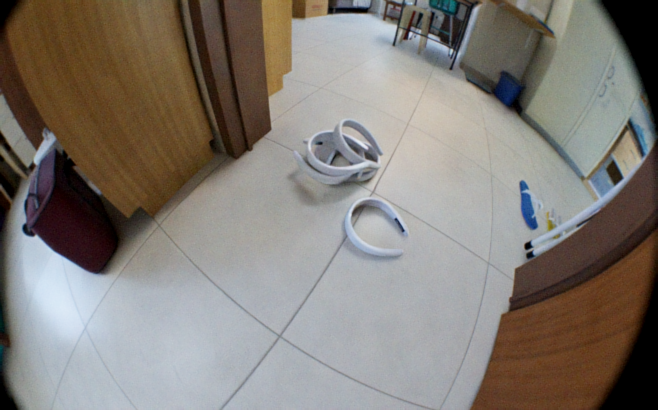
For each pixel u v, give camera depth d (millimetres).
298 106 728
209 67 338
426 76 1065
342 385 291
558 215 521
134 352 275
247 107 495
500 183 585
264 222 469
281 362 314
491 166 632
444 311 363
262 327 349
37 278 269
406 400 263
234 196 504
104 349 253
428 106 818
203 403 247
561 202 572
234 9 279
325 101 756
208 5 232
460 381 266
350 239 446
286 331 348
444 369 290
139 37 207
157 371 265
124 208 365
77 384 153
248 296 380
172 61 302
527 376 139
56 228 207
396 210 500
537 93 776
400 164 588
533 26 503
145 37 217
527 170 661
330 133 523
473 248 444
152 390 236
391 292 392
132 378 237
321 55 1084
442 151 642
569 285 167
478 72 1287
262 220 472
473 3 782
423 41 1302
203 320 344
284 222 472
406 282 403
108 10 117
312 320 361
